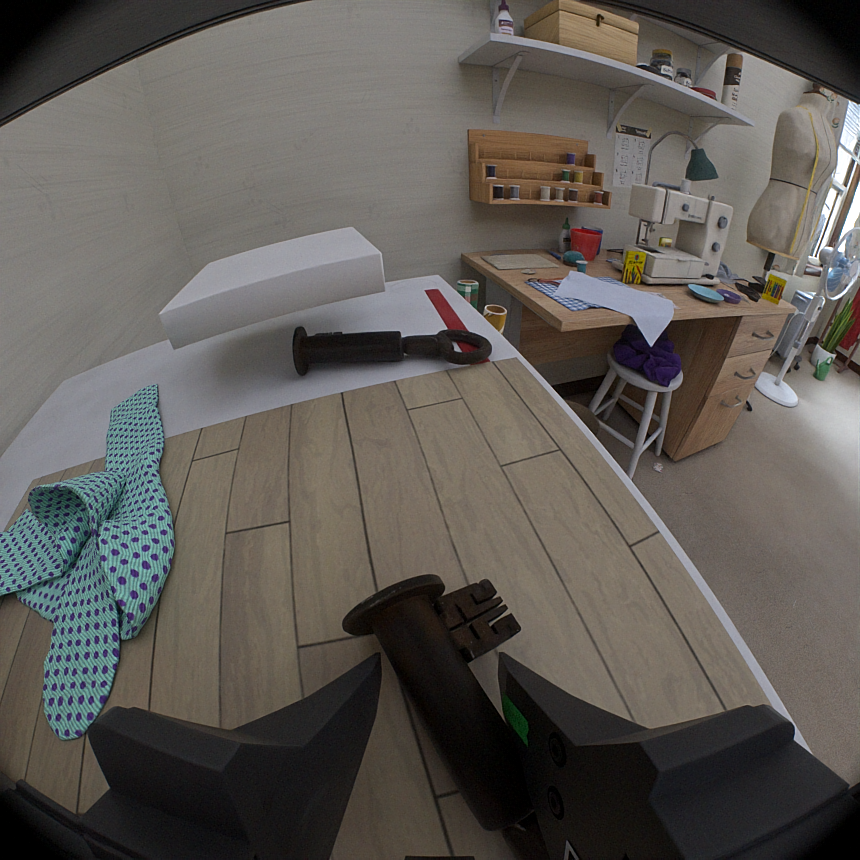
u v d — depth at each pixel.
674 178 1.018
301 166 0.772
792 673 0.608
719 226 0.752
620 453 1.377
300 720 0.057
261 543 0.149
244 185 0.754
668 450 1.304
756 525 1.024
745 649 0.093
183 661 0.104
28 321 0.274
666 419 1.212
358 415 0.214
